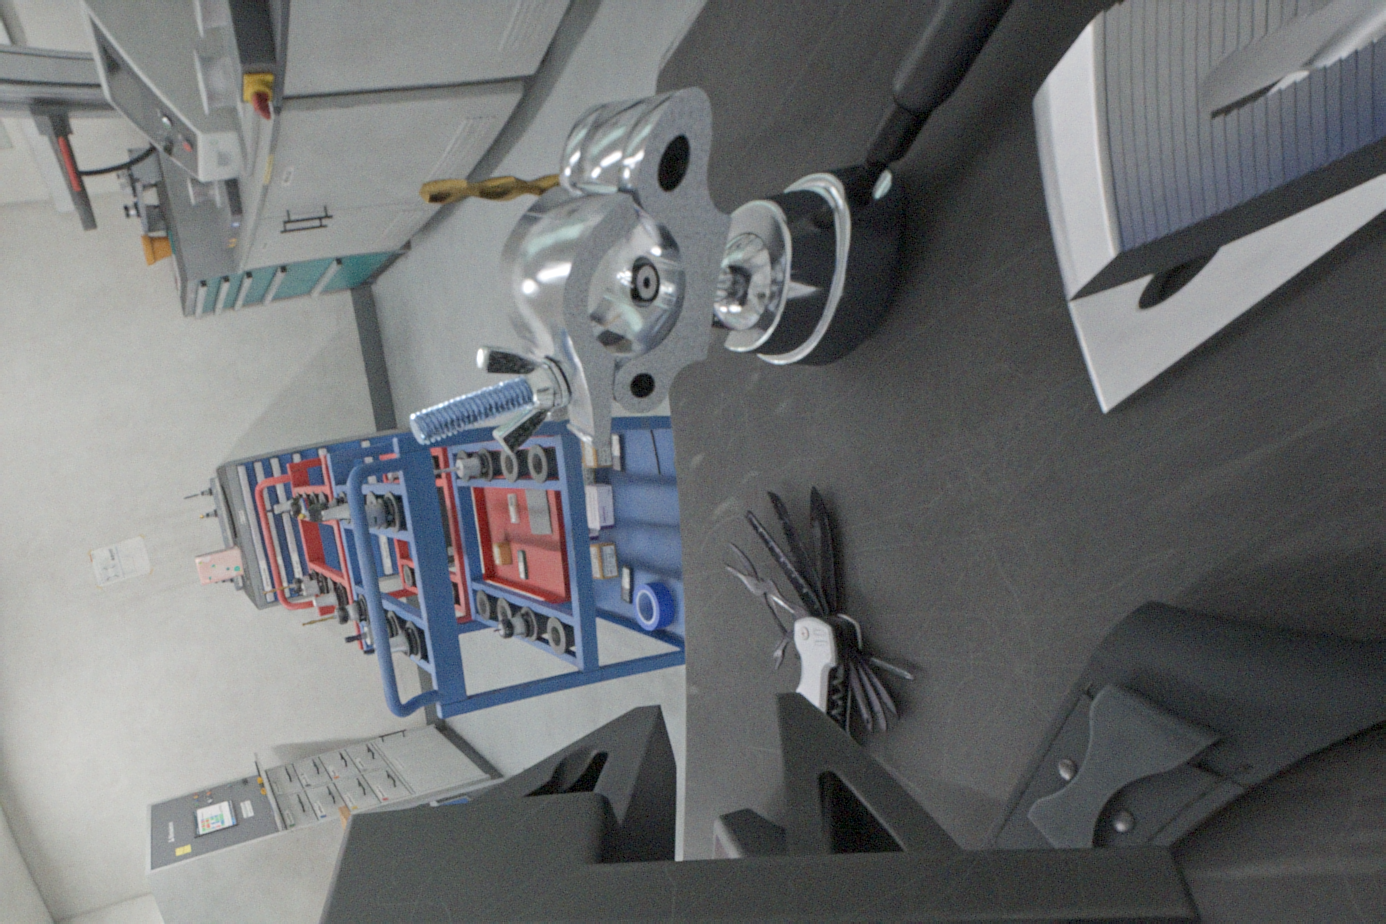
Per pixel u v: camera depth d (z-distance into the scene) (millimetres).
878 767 91
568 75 1407
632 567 1818
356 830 90
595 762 104
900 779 295
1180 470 153
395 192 1806
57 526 3392
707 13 233
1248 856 160
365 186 1731
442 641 1420
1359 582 139
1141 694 159
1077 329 159
